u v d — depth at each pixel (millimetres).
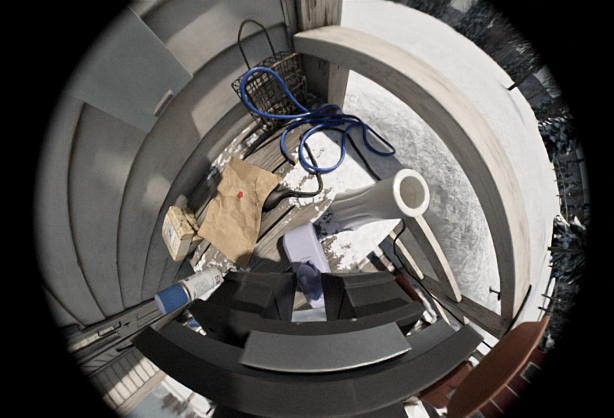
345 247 206
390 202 64
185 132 140
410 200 72
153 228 192
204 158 223
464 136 66
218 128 196
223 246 226
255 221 211
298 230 144
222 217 229
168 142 124
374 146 207
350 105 524
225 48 68
